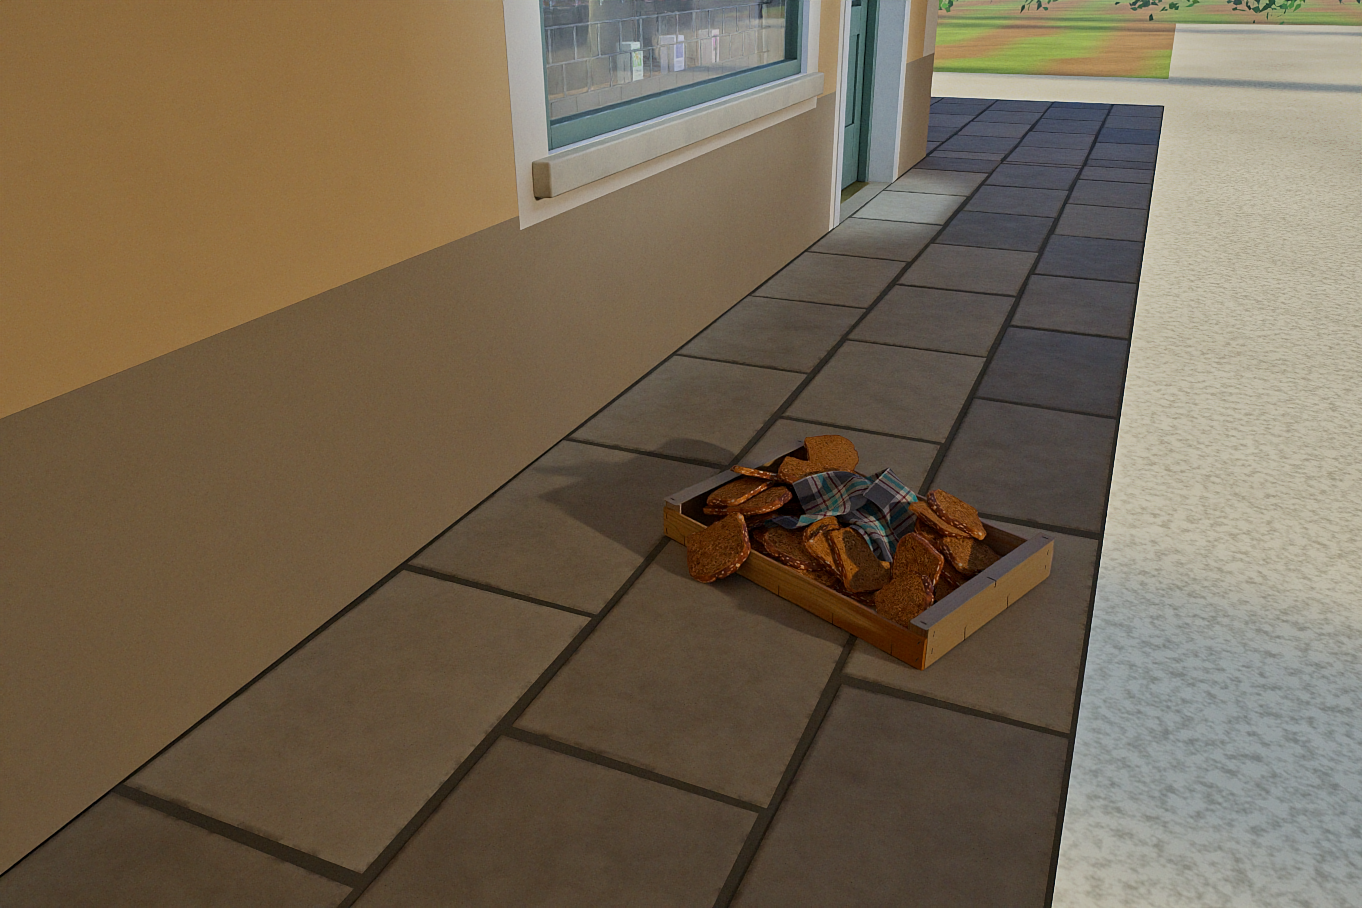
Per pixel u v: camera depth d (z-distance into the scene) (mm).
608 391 2630
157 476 1405
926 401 2629
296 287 1585
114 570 1367
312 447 1673
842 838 1327
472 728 1525
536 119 2120
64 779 1348
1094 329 3122
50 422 1249
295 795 1406
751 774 1433
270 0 1450
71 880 1279
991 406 2594
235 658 1593
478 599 1832
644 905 1237
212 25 1369
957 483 2219
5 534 1220
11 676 1257
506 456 2227
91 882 1276
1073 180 5196
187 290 1402
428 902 1244
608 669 1648
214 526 1511
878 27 4914
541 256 2225
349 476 1768
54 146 1199
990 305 3345
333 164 1614
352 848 1321
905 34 4916
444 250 1908
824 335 3093
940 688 1598
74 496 1295
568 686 1611
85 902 1248
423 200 1831
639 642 1712
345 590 1807
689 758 1463
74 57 1204
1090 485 2204
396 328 1818
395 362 1831
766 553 1934
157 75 1307
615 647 1701
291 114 1519
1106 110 7502
